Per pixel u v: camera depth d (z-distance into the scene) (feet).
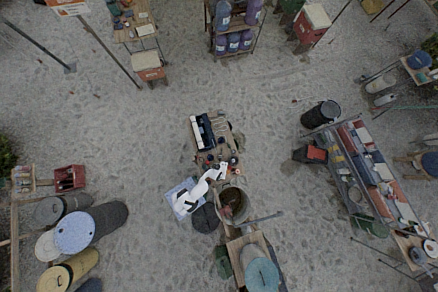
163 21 11.343
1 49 9.928
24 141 8.611
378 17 12.918
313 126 9.323
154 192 8.389
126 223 7.933
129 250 7.648
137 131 9.168
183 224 8.092
